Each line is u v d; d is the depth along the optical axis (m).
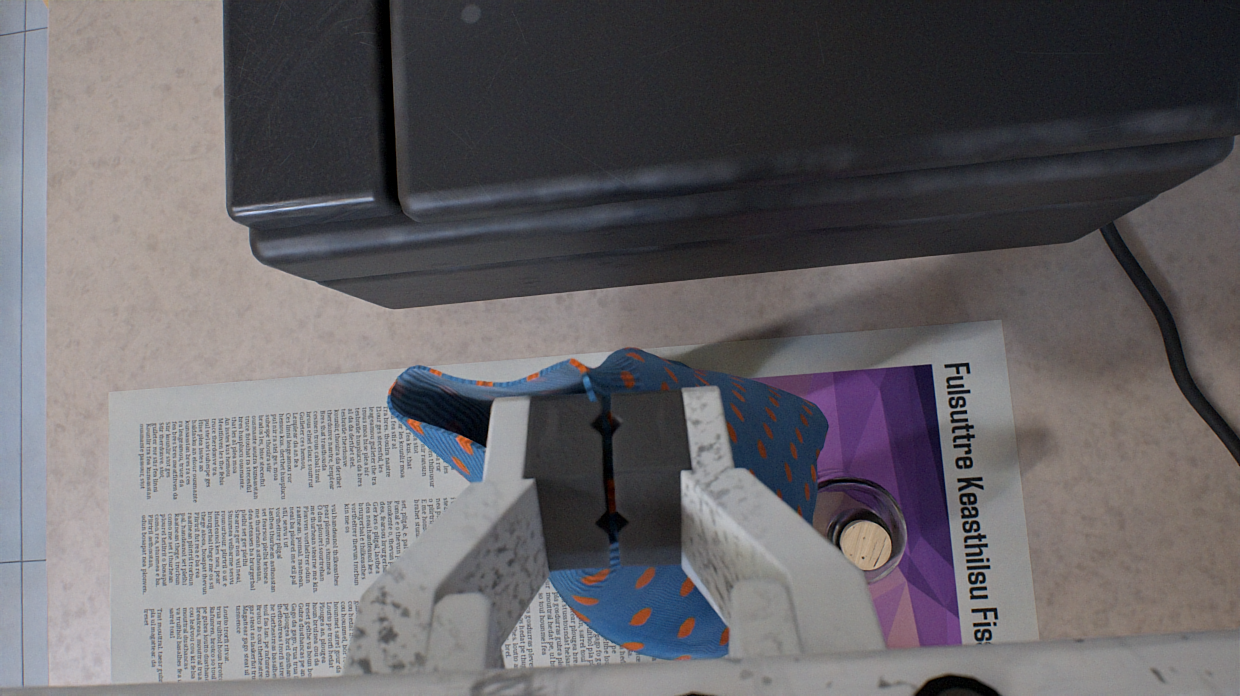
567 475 0.105
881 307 0.384
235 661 0.404
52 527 0.425
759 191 0.268
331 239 0.285
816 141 0.244
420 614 0.088
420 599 0.090
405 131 0.261
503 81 0.258
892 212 0.285
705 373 0.216
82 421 0.429
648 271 0.355
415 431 0.166
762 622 0.085
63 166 0.446
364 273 0.316
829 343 0.385
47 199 0.445
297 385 0.415
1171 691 0.069
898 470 0.375
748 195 0.268
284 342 0.419
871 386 0.381
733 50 0.250
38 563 1.231
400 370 0.409
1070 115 0.236
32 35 1.330
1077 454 0.367
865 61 0.245
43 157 1.303
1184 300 0.368
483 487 0.104
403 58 0.264
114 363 0.430
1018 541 0.366
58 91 0.451
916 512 0.372
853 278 0.387
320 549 0.405
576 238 0.287
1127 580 0.358
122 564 0.417
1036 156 0.247
